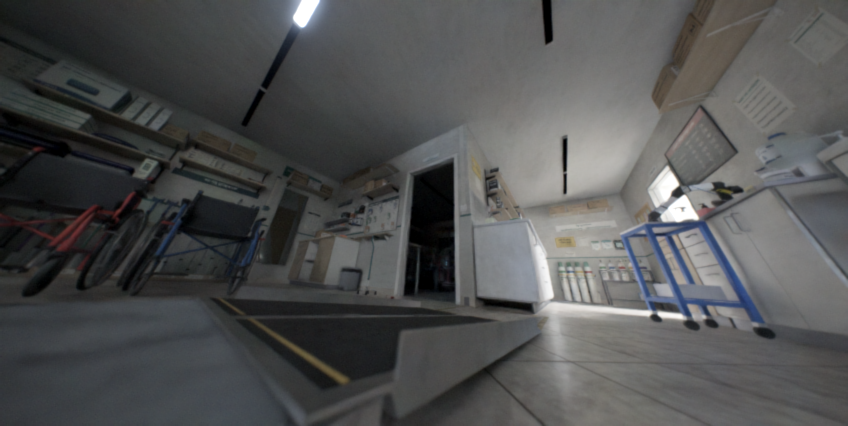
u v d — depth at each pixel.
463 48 1.965
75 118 2.032
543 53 1.961
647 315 2.175
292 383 0.139
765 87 1.406
